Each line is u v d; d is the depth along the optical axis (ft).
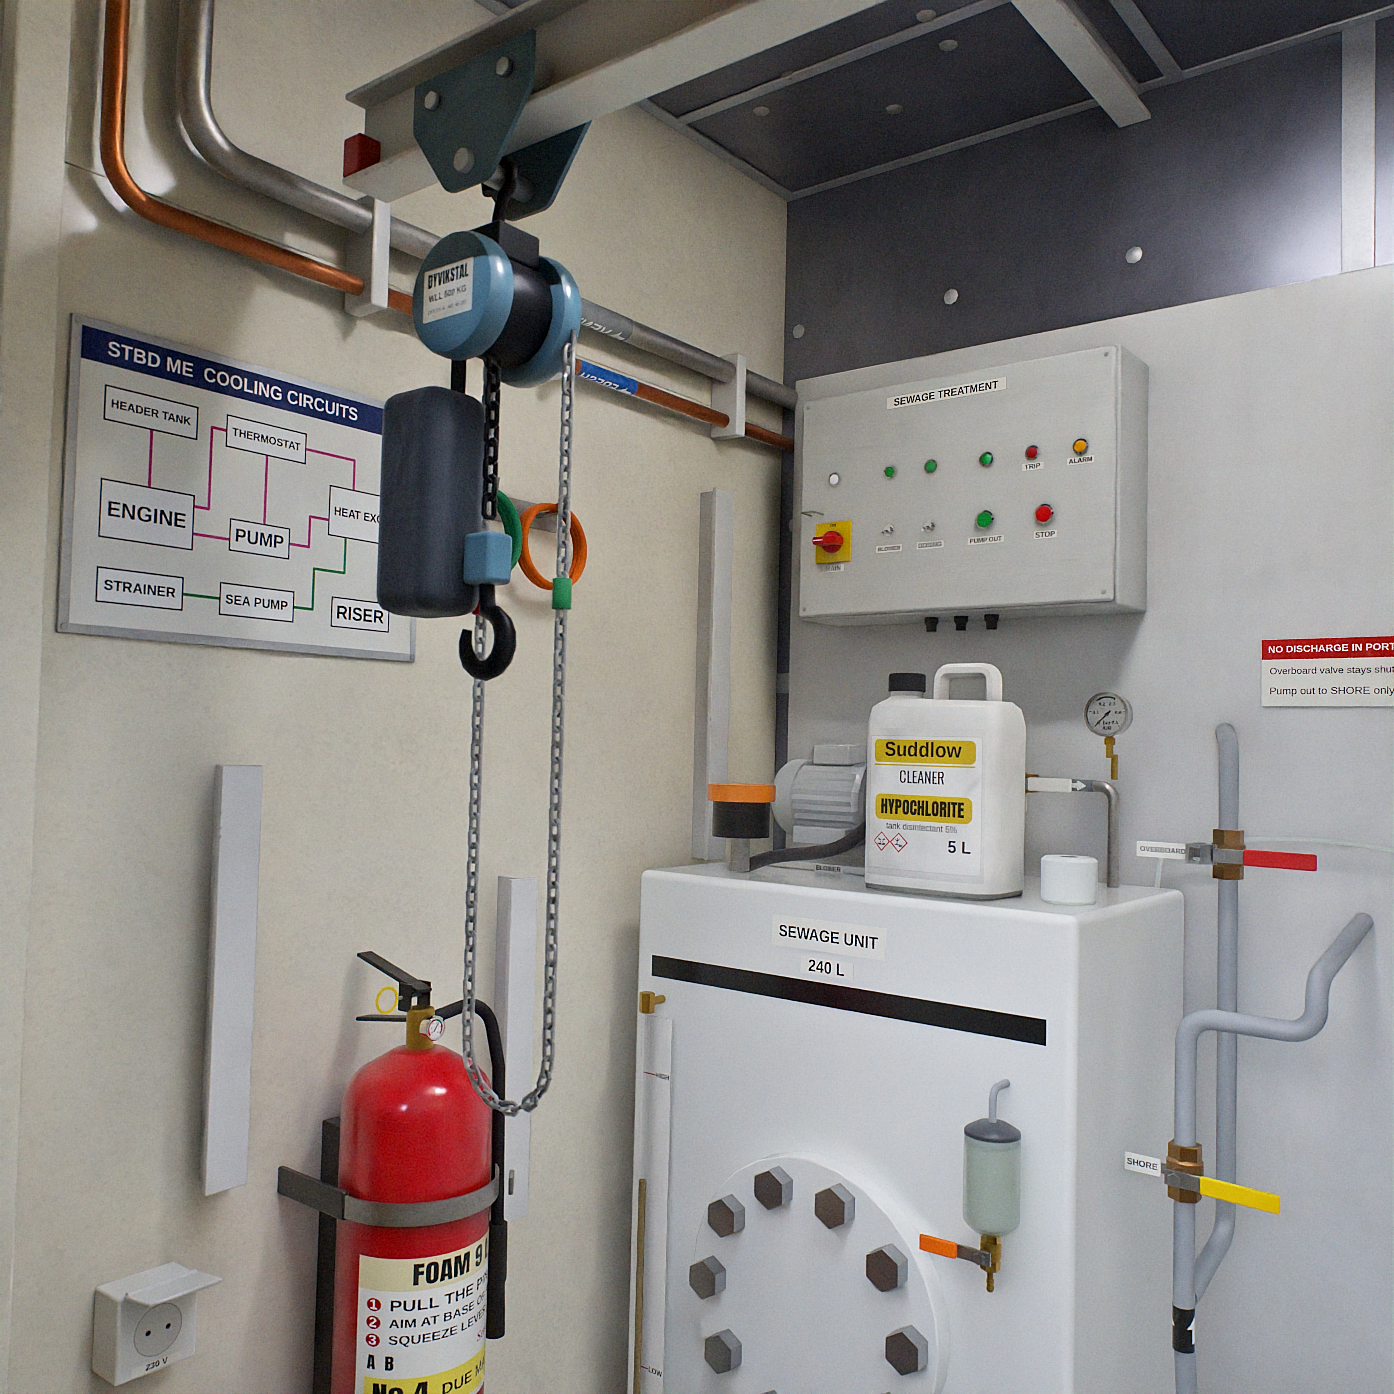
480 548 3.870
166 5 4.292
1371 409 5.234
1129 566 5.597
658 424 6.369
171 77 4.305
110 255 4.132
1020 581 5.730
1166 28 5.501
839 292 7.057
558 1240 5.764
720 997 5.554
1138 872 5.751
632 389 6.019
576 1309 5.856
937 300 6.661
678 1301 5.621
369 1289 4.325
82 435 4.035
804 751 6.941
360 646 4.886
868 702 6.698
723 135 6.564
